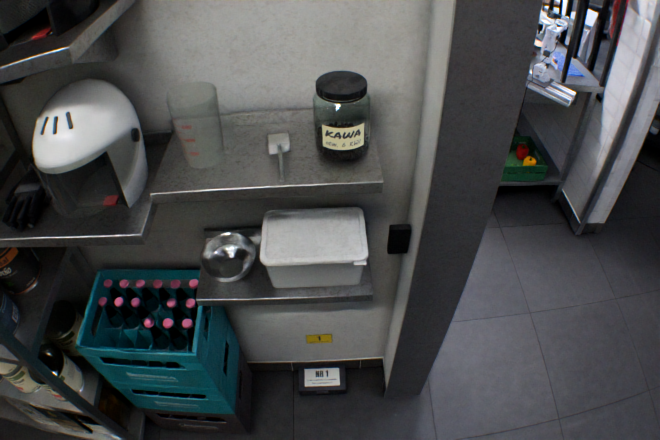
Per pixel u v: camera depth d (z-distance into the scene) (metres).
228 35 0.804
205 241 1.243
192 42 0.808
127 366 1.165
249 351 1.750
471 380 1.810
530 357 1.860
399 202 1.156
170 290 1.376
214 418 1.560
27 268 1.035
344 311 1.535
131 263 1.312
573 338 1.902
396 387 1.693
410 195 1.139
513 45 0.662
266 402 1.782
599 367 1.766
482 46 0.667
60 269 1.127
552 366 1.811
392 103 0.936
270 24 0.793
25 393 1.195
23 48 0.531
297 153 0.874
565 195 2.484
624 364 1.751
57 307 1.301
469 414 1.694
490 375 1.818
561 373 1.777
